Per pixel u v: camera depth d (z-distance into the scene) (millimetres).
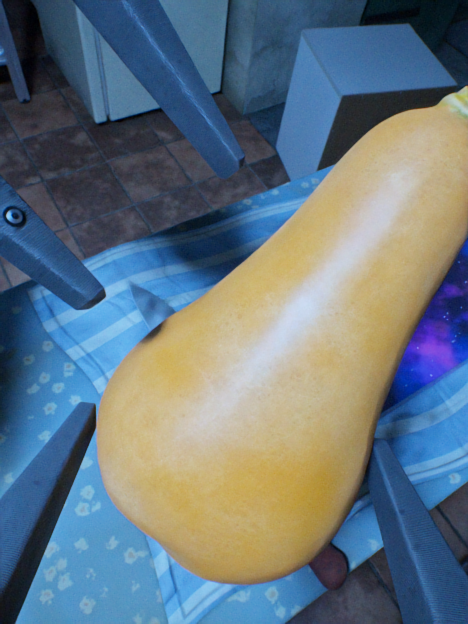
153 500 91
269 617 342
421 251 89
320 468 90
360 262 89
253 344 91
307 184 583
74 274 82
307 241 94
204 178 1807
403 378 451
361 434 96
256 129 1989
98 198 1698
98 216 1658
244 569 93
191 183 1788
